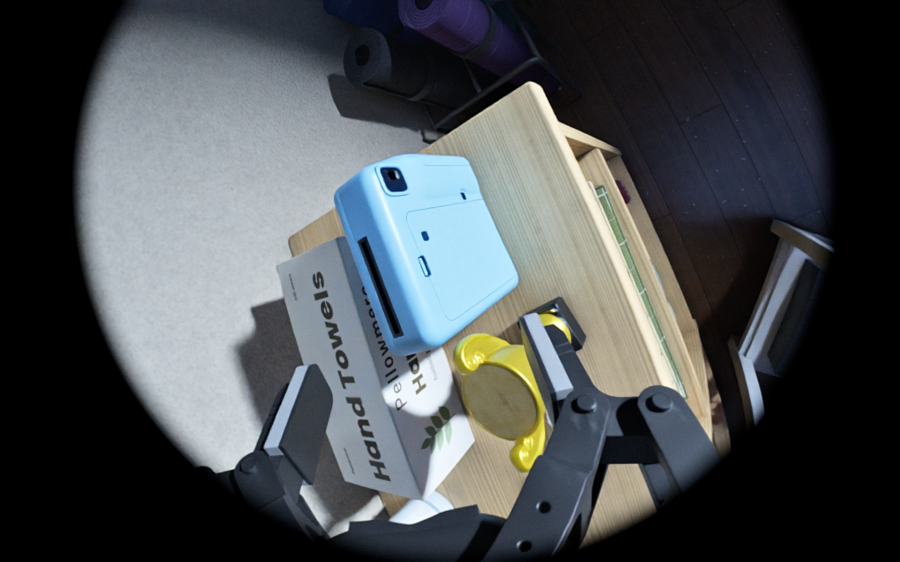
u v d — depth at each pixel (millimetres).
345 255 275
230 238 405
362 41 584
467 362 171
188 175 392
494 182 287
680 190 868
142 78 382
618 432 77
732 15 769
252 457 83
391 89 642
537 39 1027
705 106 824
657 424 71
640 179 922
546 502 58
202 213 389
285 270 319
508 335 286
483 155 292
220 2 529
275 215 468
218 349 342
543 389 101
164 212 354
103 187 306
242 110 491
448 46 597
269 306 409
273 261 438
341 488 369
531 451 163
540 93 269
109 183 313
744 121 775
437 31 525
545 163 263
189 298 340
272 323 403
